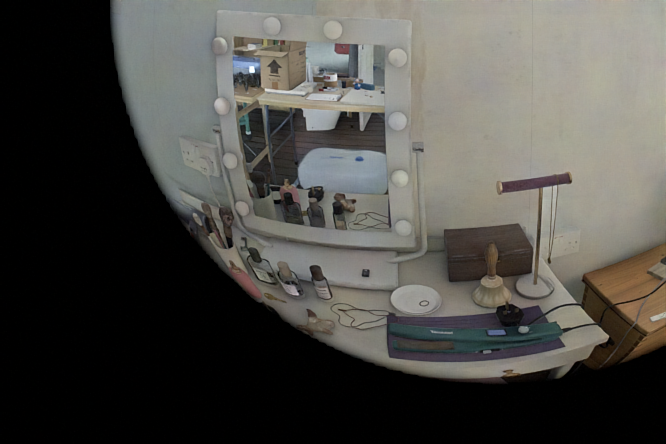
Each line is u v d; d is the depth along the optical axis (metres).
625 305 0.525
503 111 0.779
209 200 0.507
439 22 0.768
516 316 0.383
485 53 0.788
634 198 0.845
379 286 0.450
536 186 0.523
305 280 0.407
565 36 0.852
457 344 0.298
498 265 0.541
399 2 0.749
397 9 0.746
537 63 0.820
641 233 0.837
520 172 0.767
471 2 0.796
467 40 0.781
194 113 0.551
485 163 0.747
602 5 0.897
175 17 0.568
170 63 0.544
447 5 0.779
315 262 0.471
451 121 0.742
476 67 0.777
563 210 0.781
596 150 0.832
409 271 0.541
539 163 0.783
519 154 0.773
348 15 0.712
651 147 0.884
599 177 0.823
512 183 0.517
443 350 0.275
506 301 0.413
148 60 0.510
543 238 0.720
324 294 0.361
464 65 0.770
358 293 0.422
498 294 0.454
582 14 0.875
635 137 0.872
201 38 0.590
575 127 0.824
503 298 0.453
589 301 0.667
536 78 0.814
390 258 0.559
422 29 0.755
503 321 0.369
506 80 0.792
